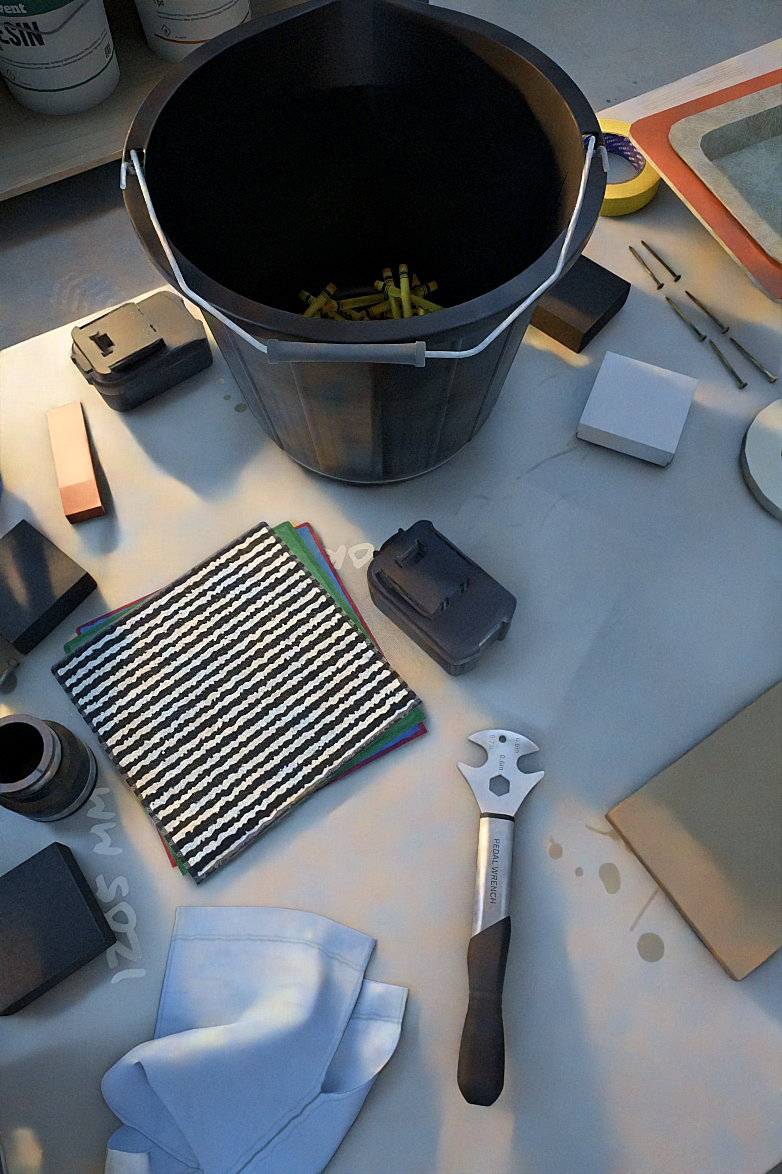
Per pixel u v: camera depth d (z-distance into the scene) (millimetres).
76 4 1861
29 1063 602
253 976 622
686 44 2420
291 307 858
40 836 666
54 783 624
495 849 643
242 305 545
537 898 646
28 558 731
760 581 755
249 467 807
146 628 731
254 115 701
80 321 882
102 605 748
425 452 738
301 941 626
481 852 644
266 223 776
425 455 744
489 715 705
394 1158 577
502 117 688
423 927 637
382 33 689
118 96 2072
